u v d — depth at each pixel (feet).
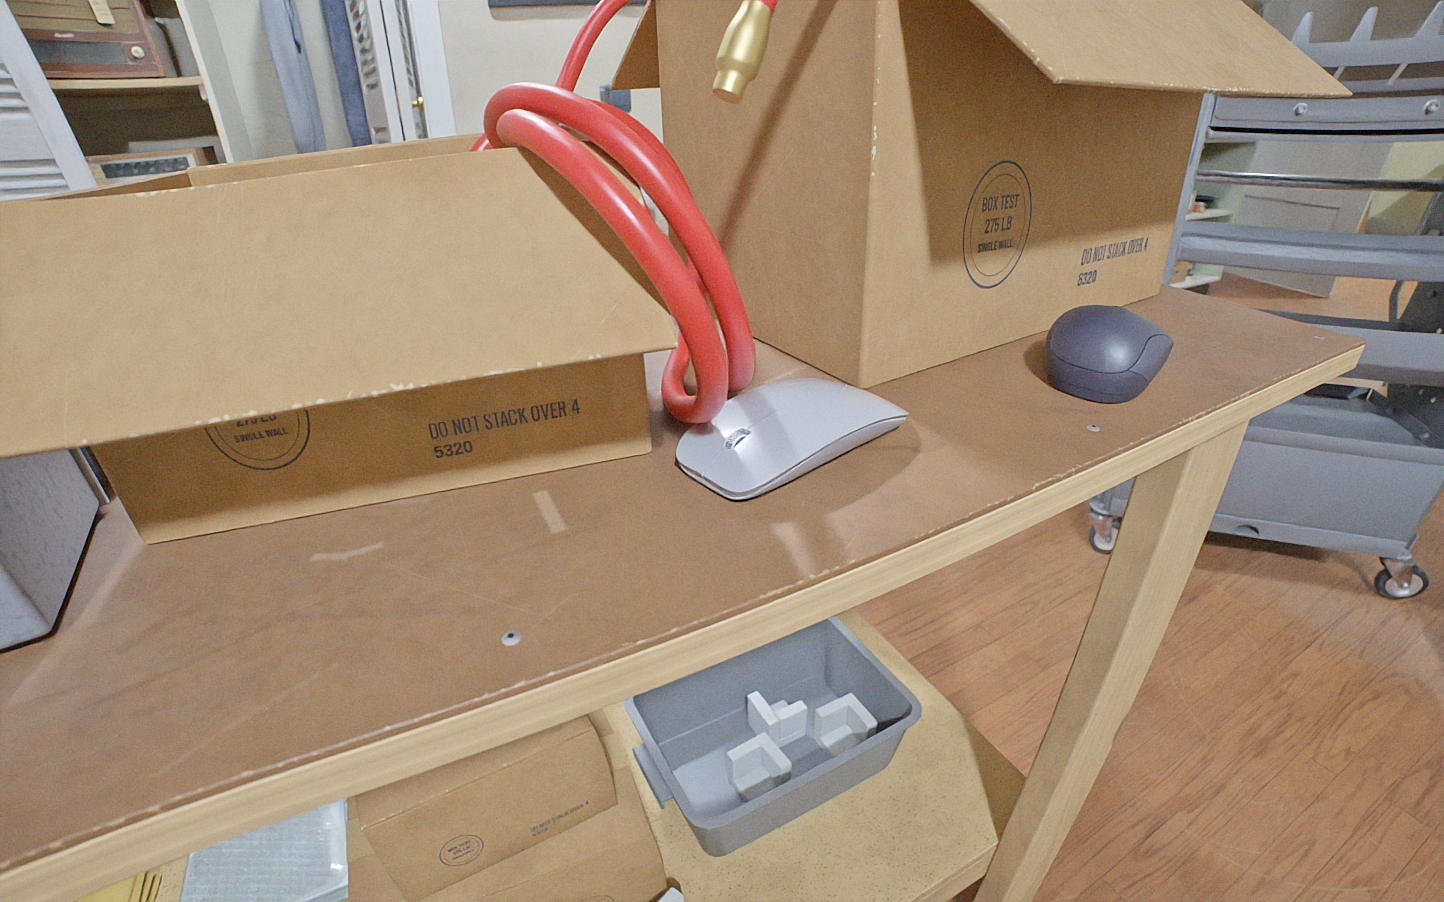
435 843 1.718
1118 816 3.174
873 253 1.037
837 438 0.880
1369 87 3.163
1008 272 1.246
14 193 4.886
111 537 0.807
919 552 0.803
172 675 0.597
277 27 5.681
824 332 1.186
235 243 0.619
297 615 0.679
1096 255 1.400
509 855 1.906
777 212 1.200
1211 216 10.390
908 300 1.121
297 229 0.638
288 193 0.647
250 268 0.616
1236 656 4.060
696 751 2.814
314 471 0.821
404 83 4.825
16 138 4.745
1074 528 5.433
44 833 0.457
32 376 0.541
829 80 0.989
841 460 0.947
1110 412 1.057
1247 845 2.973
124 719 0.549
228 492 0.794
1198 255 3.899
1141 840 3.047
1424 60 2.961
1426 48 2.942
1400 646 4.029
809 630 3.063
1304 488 4.285
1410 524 4.128
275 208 0.639
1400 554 4.259
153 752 0.519
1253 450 4.308
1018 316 1.320
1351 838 2.970
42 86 4.694
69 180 4.978
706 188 1.378
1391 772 3.261
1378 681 3.791
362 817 1.589
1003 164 1.120
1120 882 2.875
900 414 0.971
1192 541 1.642
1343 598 4.460
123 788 0.489
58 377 0.546
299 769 0.526
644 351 0.681
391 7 4.558
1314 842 2.963
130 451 0.730
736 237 1.336
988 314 1.261
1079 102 1.171
